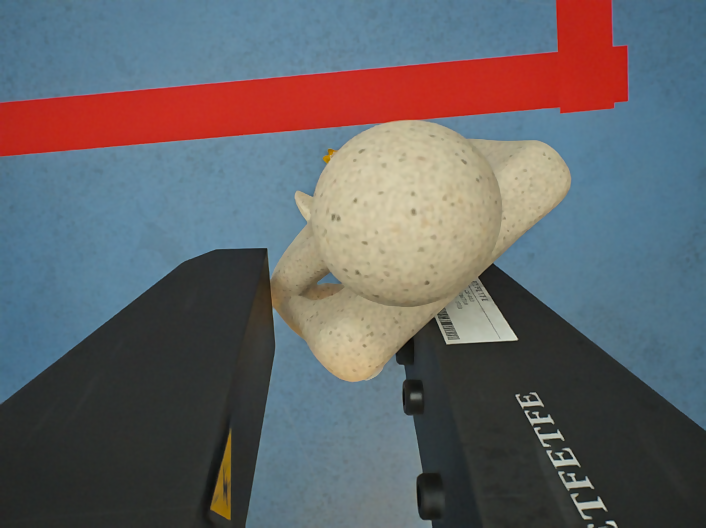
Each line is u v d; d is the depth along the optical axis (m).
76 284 0.356
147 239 0.351
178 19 0.332
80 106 0.340
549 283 0.348
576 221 0.343
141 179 0.345
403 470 0.368
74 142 0.343
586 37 0.327
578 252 0.345
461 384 0.064
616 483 0.052
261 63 0.334
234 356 0.068
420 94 0.334
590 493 0.051
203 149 0.342
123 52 0.335
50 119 0.341
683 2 0.324
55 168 0.346
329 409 0.363
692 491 0.051
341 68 0.333
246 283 0.084
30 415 0.059
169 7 0.331
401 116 0.336
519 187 0.071
